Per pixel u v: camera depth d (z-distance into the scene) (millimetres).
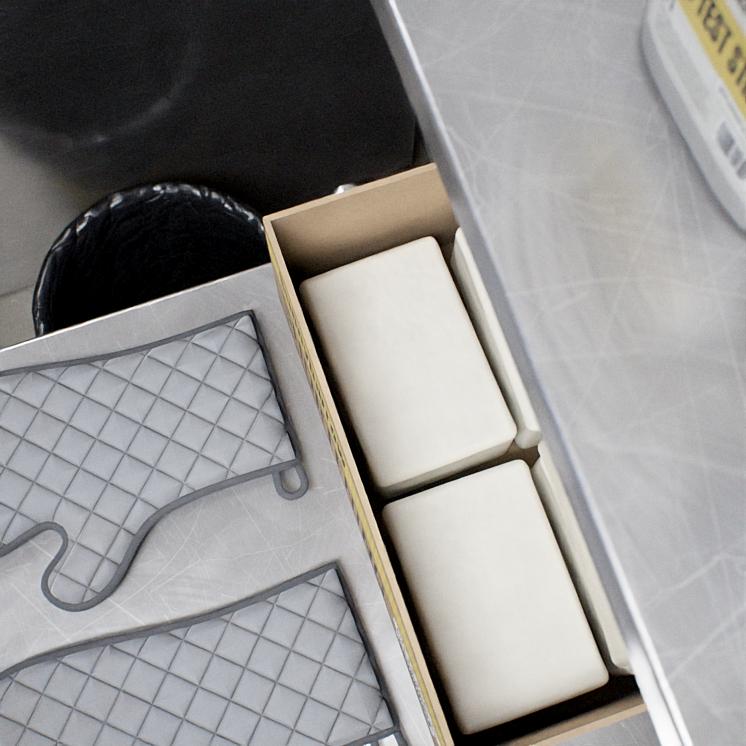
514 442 882
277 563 864
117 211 1479
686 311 367
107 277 1582
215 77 1367
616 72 388
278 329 909
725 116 341
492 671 776
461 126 382
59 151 1404
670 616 344
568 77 387
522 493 806
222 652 820
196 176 1581
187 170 1557
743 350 364
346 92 1504
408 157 1752
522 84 386
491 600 787
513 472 809
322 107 1520
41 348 903
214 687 814
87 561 835
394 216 831
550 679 775
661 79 376
